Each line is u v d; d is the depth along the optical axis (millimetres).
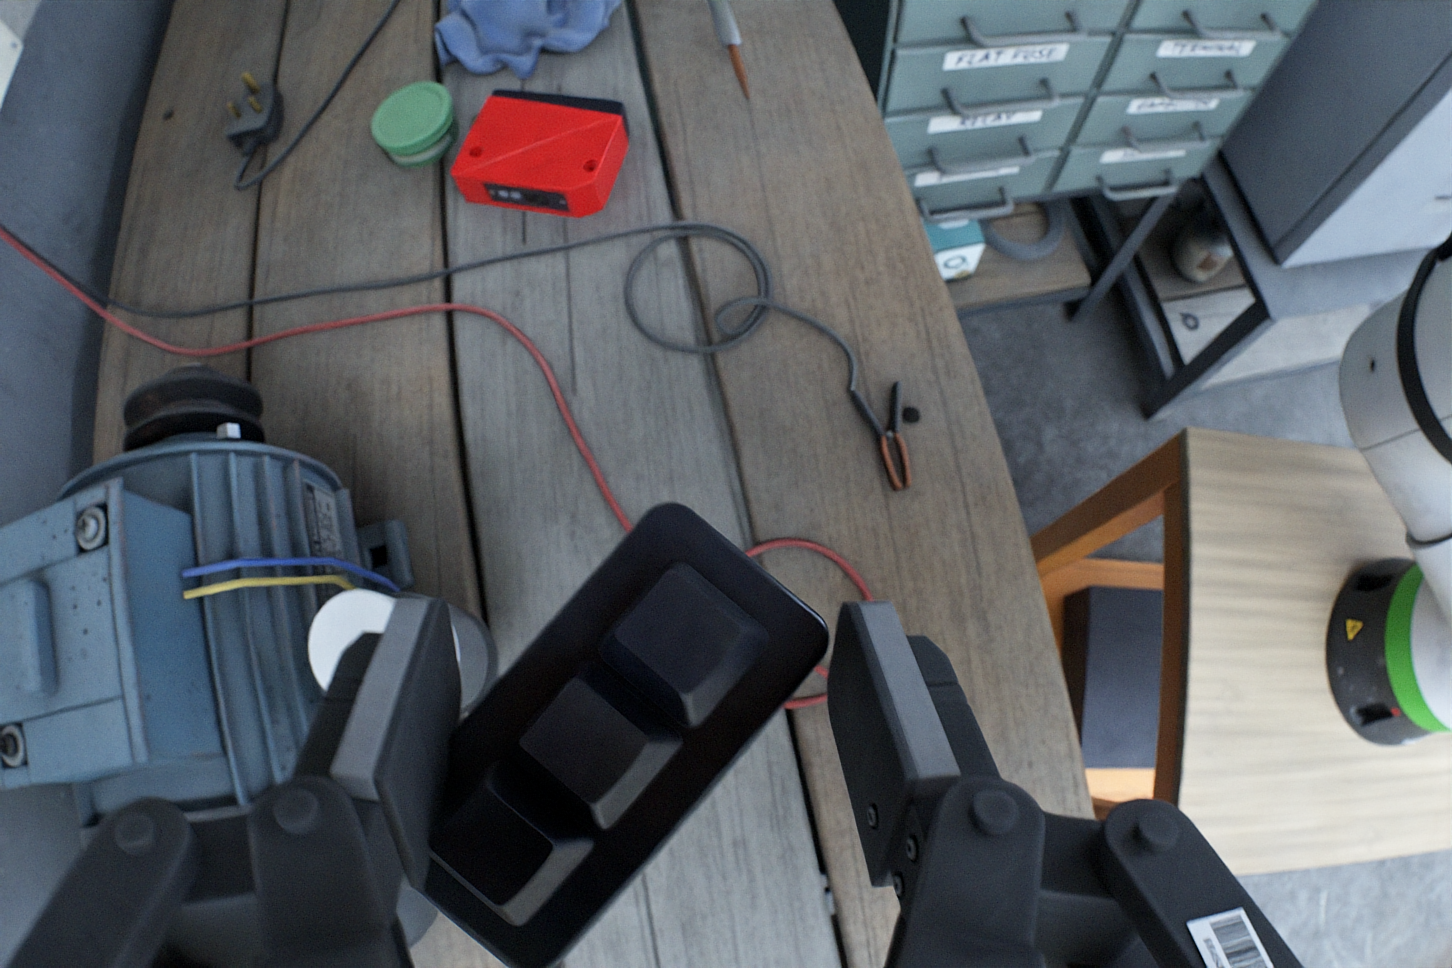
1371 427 385
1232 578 546
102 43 502
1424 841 474
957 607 398
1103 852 78
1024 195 890
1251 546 551
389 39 523
